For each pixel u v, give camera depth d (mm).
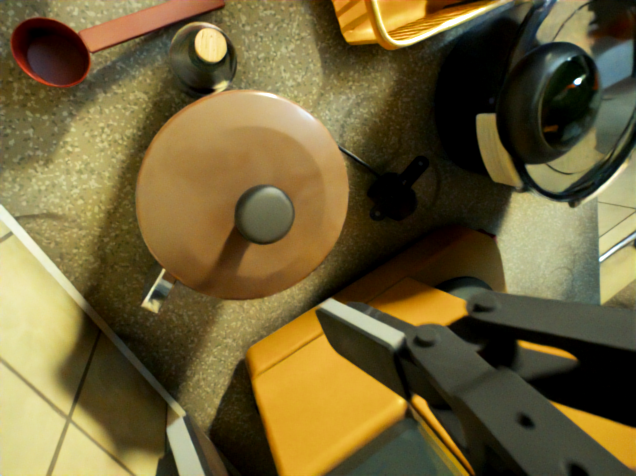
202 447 86
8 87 219
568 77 208
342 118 306
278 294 335
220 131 146
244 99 147
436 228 383
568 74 208
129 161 256
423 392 90
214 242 158
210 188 151
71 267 262
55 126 234
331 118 303
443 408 88
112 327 286
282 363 293
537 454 52
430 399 89
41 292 231
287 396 261
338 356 275
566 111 212
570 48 215
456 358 78
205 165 147
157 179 144
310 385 261
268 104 151
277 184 161
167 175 144
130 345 296
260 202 136
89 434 201
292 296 341
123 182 258
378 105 315
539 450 52
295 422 239
